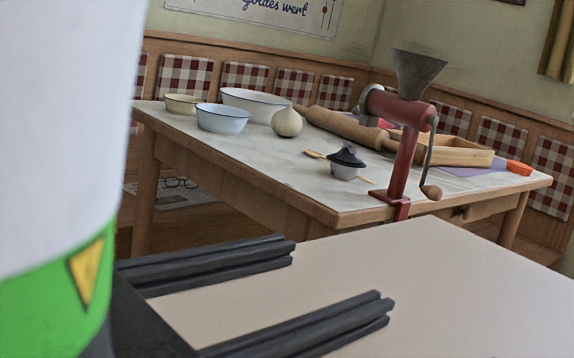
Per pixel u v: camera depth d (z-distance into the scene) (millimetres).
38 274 93
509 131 1966
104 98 100
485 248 532
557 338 358
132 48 110
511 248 1797
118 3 95
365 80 2474
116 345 217
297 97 2162
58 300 101
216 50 1825
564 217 1813
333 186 869
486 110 2056
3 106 75
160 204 1497
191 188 1686
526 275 477
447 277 437
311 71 2198
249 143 1046
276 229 934
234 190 1015
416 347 317
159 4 1645
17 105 77
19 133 79
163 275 310
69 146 92
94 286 118
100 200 110
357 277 403
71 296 106
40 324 97
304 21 2120
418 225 562
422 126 798
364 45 2445
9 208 81
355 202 808
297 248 435
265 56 1993
